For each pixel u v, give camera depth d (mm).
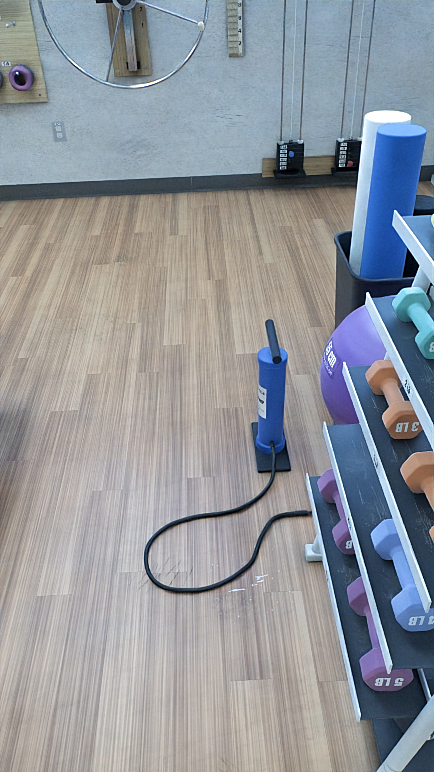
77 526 1816
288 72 3641
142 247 3375
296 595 1606
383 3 3446
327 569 1257
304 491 1897
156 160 3921
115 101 3698
